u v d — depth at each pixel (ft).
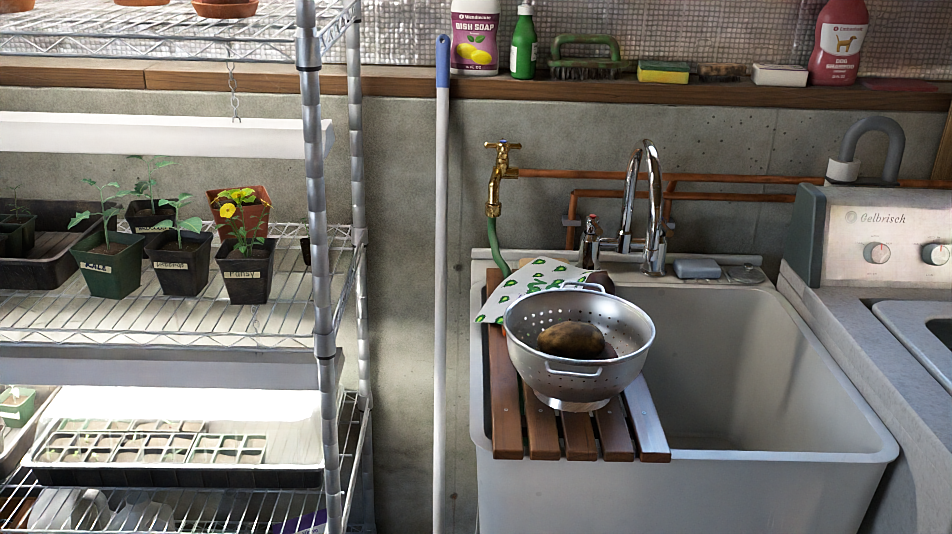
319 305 3.970
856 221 4.706
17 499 5.984
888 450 3.633
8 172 5.291
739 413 5.379
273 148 4.247
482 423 3.728
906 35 5.318
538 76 5.224
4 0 3.714
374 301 5.704
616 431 3.609
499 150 5.038
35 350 4.915
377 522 6.554
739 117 5.160
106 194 5.358
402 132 5.191
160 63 5.245
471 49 5.086
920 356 4.040
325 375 4.139
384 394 6.034
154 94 5.080
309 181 3.705
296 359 4.909
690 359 5.280
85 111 5.124
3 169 5.282
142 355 4.899
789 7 5.233
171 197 5.370
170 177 5.311
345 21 4.355
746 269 5.235
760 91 5.130
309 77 3.501
